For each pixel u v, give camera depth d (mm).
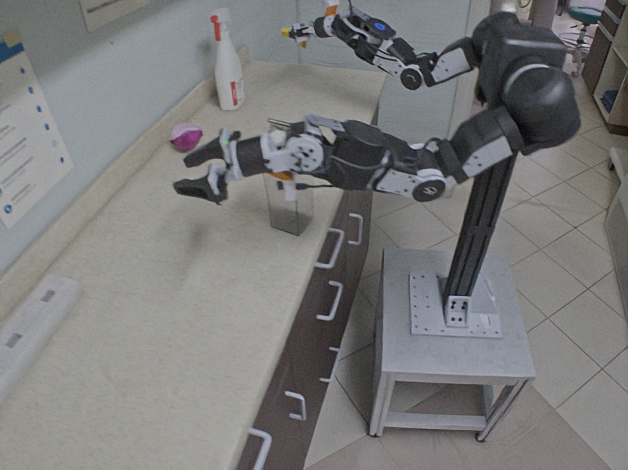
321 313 1077
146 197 920
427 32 1799
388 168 657
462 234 1043
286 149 597
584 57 3863
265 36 1610
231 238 822
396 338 1146
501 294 1246
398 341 1139
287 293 724
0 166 643
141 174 985
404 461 1330
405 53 995
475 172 692
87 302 707
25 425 540
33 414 552
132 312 693
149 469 505
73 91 771
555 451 1321
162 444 531
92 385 591
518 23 809
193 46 1150
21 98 658
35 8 647
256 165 617
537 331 1687
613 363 1554
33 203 724
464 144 667
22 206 700
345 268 1347
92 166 865
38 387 584
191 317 687
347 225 1237
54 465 502
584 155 2655
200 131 1037
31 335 618
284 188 659
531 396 1478
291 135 593
